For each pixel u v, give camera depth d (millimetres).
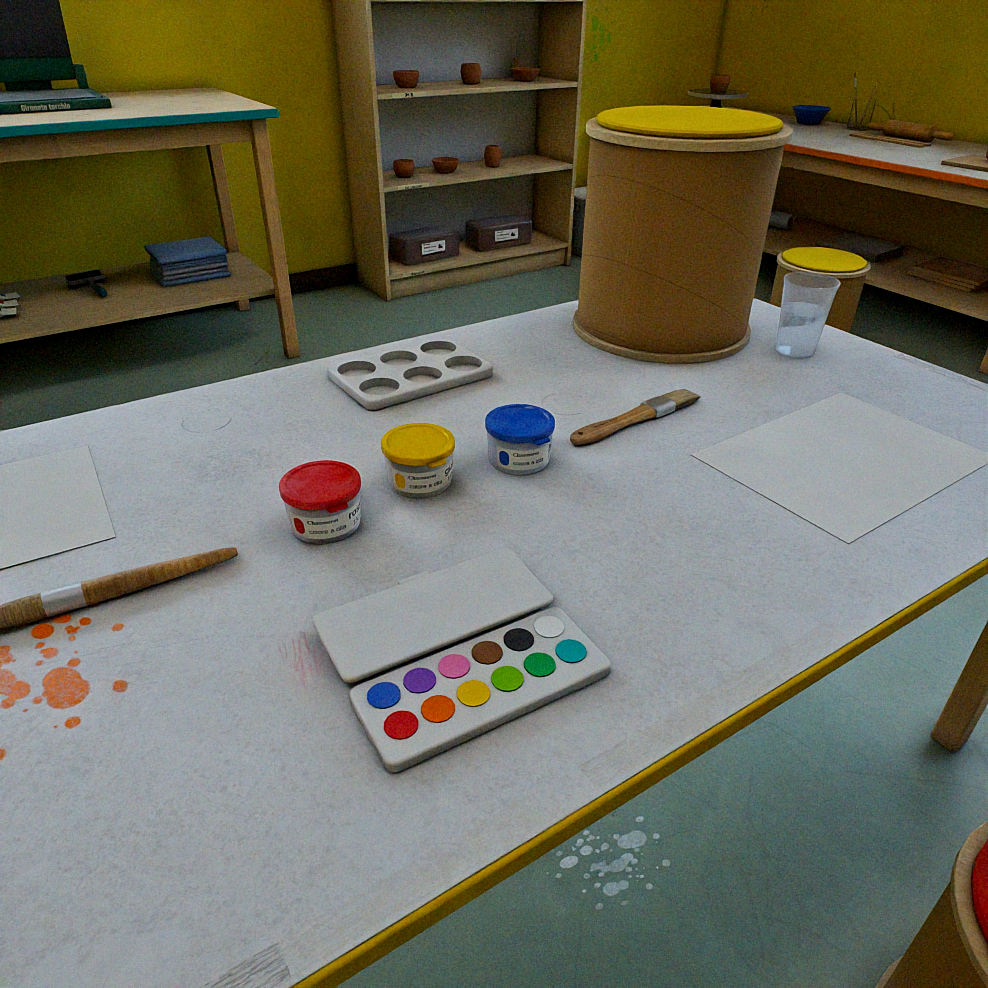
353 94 2668
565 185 3200
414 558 729
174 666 611
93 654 621
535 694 575
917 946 815
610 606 675
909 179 2459
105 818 499
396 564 721
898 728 1258
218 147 2548
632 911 1005
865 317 2850
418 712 560
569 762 538
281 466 868
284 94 2663
